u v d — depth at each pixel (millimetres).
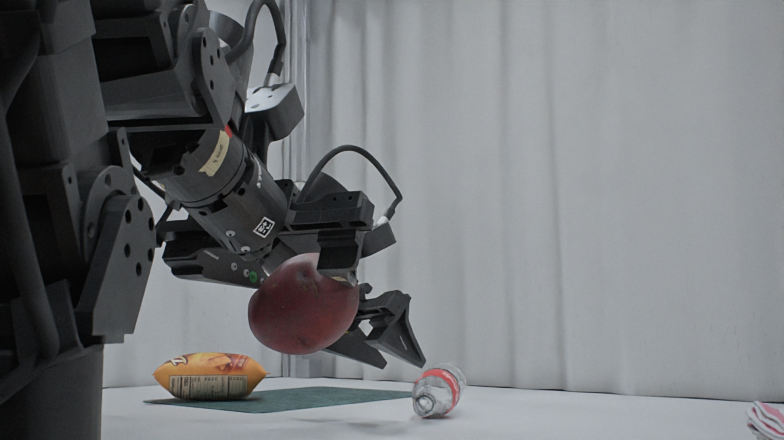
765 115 1106
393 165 1572
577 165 1298
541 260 1332
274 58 626
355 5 1709
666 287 1172
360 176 1663
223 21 530
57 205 308
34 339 291
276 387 1392
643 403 1056
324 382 1503
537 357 1313
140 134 503
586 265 1272
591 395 1180
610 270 1236
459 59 1474
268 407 1037
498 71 1436
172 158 490
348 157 1679
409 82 1563
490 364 1381
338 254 562
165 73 414
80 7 317
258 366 1123
